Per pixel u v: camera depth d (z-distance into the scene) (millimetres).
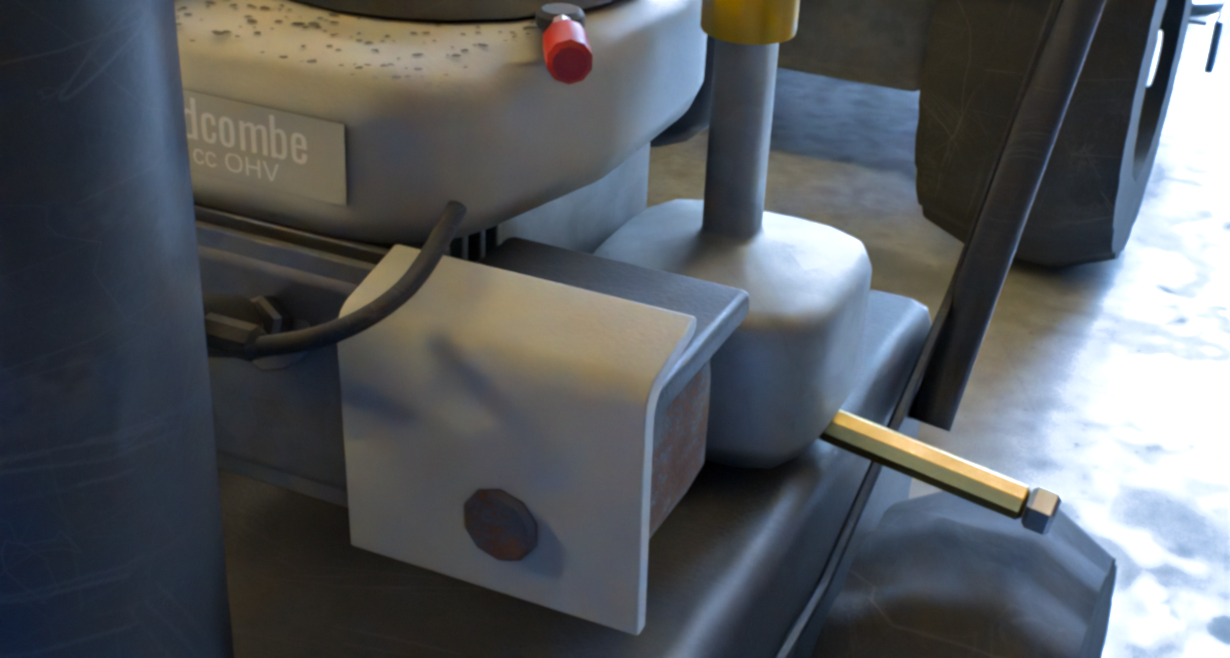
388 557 643
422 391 541
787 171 1955
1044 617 690
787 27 658
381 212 574
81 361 384
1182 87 2291
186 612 443
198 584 447
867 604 695
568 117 608
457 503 558
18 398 375
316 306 584
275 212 592
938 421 849
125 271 389
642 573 540
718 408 684
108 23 365
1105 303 1681
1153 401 1507
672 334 525
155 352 406
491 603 621
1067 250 1632
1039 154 850
